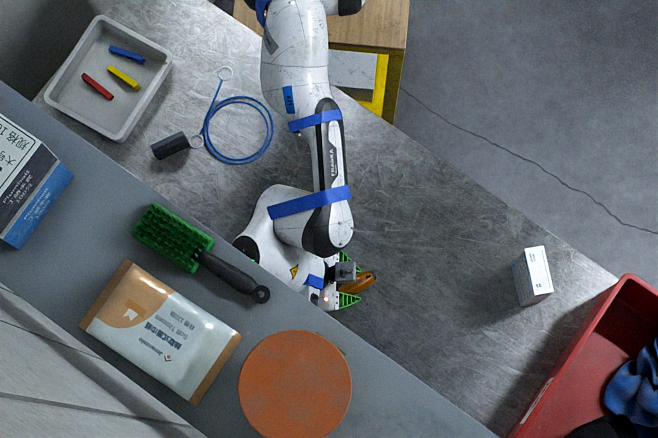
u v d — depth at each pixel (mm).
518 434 1728
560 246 1950
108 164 1334
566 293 1930
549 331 1915
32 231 1313
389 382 1266
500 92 2885
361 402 1261
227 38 2056
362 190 1982
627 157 2836
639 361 1853
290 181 1988
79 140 1342
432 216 1968
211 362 1263
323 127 1599
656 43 2909
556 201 2812
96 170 1333
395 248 1955
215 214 1976
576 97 2878
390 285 1939
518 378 1897
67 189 1328
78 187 1328
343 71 2641
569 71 2895
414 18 2939
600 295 1928
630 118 2861
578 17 2931
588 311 1922
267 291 1279
